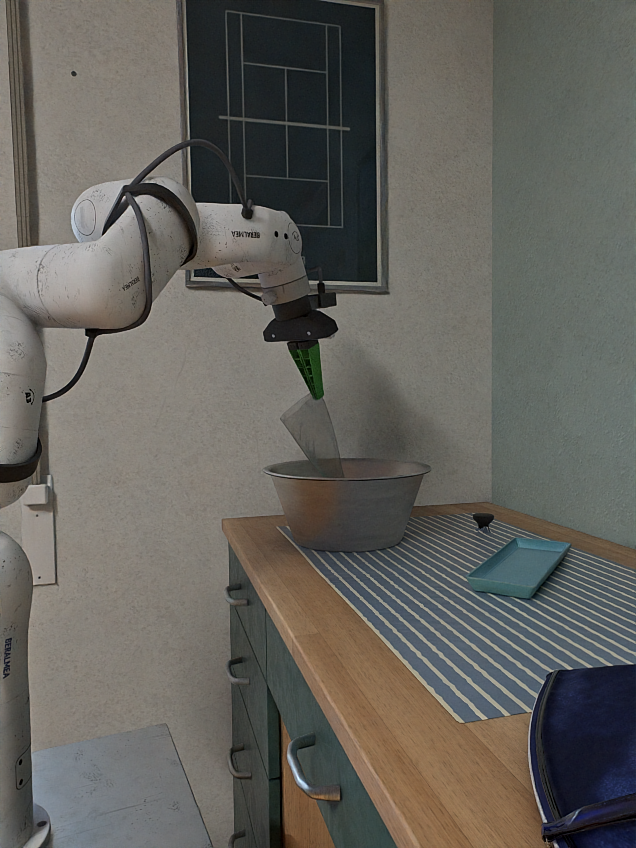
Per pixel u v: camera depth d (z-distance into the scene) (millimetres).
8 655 608
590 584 900
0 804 606
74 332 1315
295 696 776
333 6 1406
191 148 1347
